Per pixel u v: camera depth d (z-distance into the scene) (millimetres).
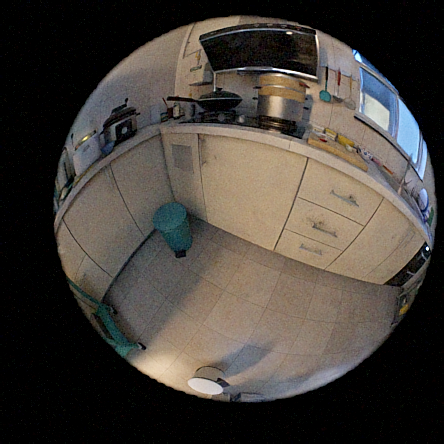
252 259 1008
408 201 375
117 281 637
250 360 433
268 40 268
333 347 397
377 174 433
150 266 843
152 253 929
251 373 334
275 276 914
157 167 832
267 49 358
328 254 733
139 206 784
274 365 386
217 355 448
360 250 592
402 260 390
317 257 793
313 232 692
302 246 793
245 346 522
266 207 738
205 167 752
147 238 1009
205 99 598
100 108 286
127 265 782
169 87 891
